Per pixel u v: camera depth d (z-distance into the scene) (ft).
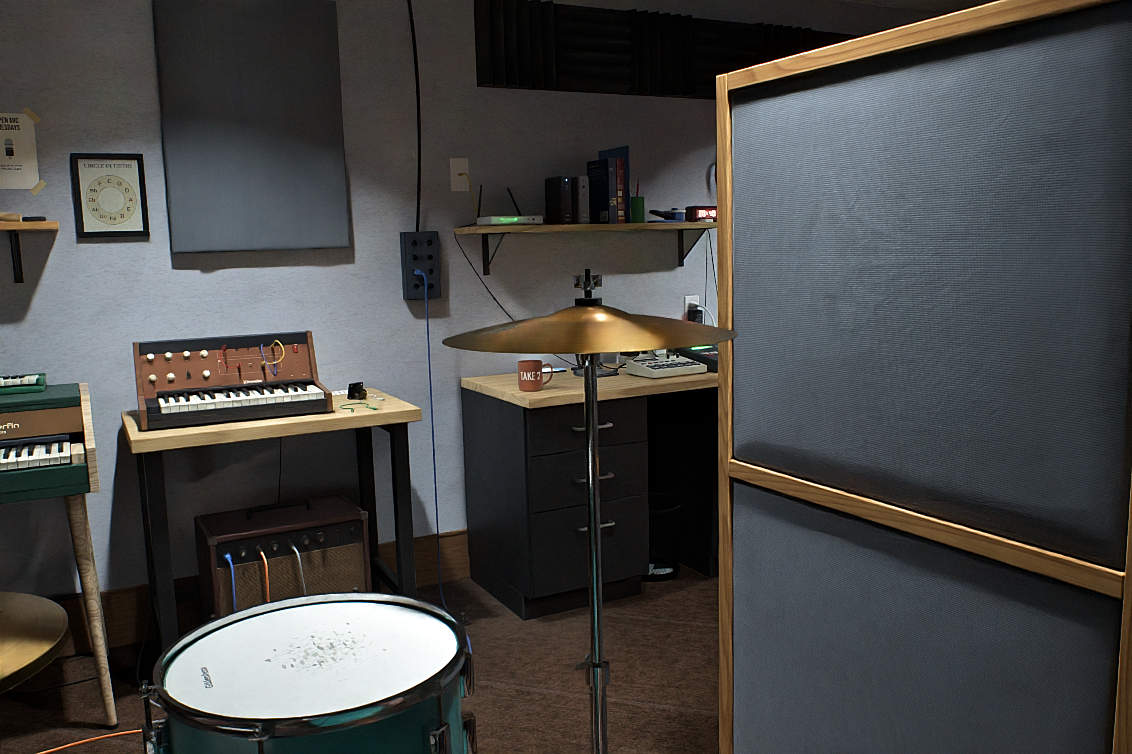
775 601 5.454
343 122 10.355
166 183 9.533
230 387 9.166
